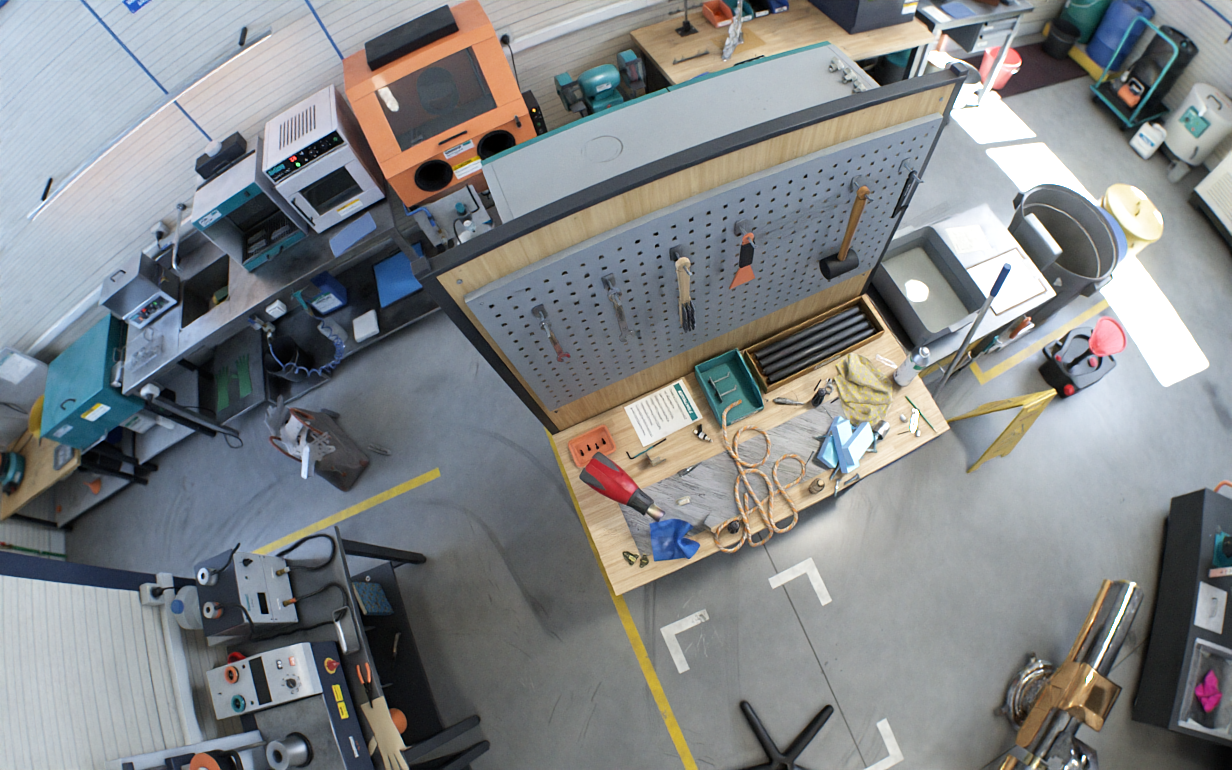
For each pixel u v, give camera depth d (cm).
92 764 96.6
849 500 236.5
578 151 98.6
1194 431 212.6
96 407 221.0
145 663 134.9
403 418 283.8
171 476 295.4
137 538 282.7
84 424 225.3
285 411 246.8
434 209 227.0
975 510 224.4
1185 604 163.1
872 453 155.8
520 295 99.2
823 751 197.9
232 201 188.1
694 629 226.3
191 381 298.3
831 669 210.8
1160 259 251.9
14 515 245.7
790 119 88.0
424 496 266.1
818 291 153.0
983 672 197.2
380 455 277.9
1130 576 196.3
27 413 240.2
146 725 122.4
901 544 225.3
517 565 247.4
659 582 236.1
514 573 246.2
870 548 227.1
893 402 160.3
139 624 140.2
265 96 200.0
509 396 279.4
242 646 169.1
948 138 304.8
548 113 284.5
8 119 133.0
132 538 283.3
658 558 153.3
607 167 96.0
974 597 210.4
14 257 180.7
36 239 182.5
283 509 274.6
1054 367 228.2
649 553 155.0
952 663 201.7
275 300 222.1
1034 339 248.7
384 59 180.3
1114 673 181.7
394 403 288.0
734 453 161.3
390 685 204.9
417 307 287.1
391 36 183.3
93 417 225.3
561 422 166.9
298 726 140.5
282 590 168.5
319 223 217.3
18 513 258.6
